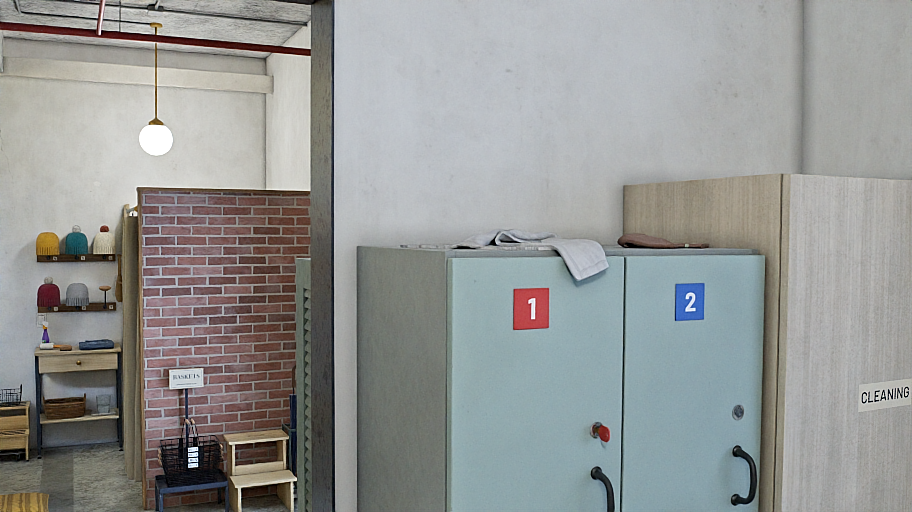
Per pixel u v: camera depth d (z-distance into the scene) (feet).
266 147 24.611
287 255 18.675
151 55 23.208
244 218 18.224
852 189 4.703
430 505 4.036
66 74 21.374
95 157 22.693
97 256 22.766
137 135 23.141
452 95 5.268
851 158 6.173
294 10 19.124
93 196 22.713
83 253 22.067
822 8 6.384
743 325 4.555
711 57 6.166
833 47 6.299
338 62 4.940
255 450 18.530
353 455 5.080
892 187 4.852
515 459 3.963
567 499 4.101
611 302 4.166
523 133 5.500
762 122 6.410
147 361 17.462
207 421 18.048
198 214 17.799
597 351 4.141
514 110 5.464
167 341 17.625
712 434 4.491
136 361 17.766
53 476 19.809
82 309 22.651
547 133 5.579
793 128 6.556
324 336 5.085
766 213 4.639
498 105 5.412
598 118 5.751
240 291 18.250
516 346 3.940
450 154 5.279
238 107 24.311
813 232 4.579
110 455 21.765
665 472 4.361
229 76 23.174
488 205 5.410
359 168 5.024
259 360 18.492
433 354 3.976
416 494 4.199
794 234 4.516
